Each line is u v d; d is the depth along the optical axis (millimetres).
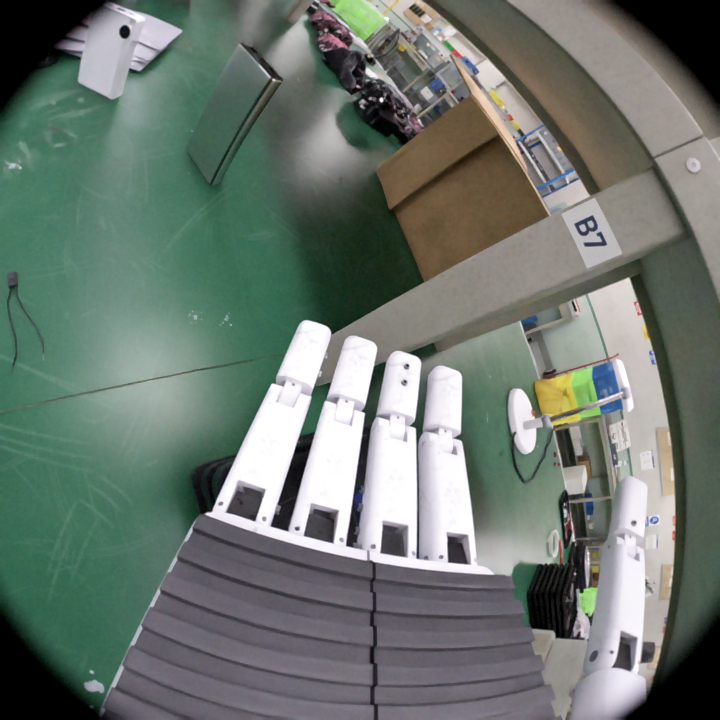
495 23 195
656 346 294
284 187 364
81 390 162
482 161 415
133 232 214
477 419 533
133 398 189
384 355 241
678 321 194
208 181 280
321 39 633
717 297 80
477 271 177
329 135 490
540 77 220
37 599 91
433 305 203
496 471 535
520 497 590
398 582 50
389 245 498
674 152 77
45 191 155
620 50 72
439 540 75
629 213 109
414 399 113
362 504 86
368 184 522
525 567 537
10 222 131
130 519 161
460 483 92
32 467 123
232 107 214
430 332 209
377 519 75
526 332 3648
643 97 76
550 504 737
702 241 80
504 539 496
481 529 448
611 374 2537
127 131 219
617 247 118
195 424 218
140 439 185
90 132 187
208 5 365
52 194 160
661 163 84
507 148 381
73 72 164
